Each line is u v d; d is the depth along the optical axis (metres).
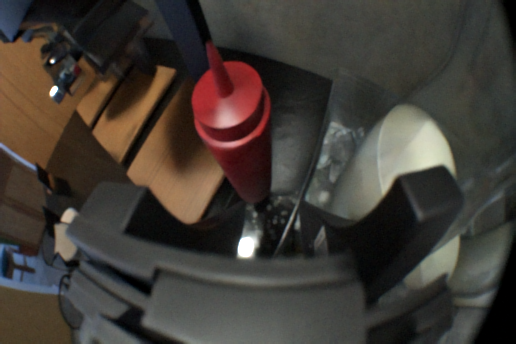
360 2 0.155
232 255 0.101
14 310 0.460
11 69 0.327
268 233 0.222
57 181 0.429
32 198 1.295
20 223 1.155
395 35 0.142
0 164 0.906
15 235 1.084
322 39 0.244
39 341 0.519
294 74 0.312
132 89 0.424
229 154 0.117
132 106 0.395
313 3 0.208
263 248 0.216
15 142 0.400
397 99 0.138
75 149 0.451
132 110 0.388
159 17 0.453
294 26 0.262
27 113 0.426
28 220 1.256
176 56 0.449
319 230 0.070
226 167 0.142
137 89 0.416
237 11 0.309
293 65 0.330
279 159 0.260
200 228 0.063
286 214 0.225
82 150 0.433
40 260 1.414
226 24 0.352
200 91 0.117
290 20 0.258
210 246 0.068
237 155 0.117
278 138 0.273
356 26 0.184
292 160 0.252
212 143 0.116
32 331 0.515
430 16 0.079
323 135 0.248
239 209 0.118
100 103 0.460
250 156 0.123
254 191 0.193
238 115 0.100
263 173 0.163
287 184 0.241
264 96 0.117
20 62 0.352
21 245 1.277
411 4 0.095
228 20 0.340
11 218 1.045
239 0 0.286
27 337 0.432
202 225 0.077
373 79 0.219
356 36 0.195
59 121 0.557
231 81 0.105
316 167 0.224
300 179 0.237
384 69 0.191
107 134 0.387
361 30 0.182
